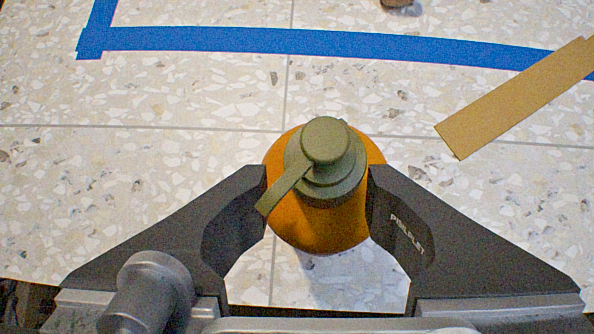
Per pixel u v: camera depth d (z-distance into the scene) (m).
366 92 0.382
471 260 0.086
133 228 0.348
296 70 0.391
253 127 0.374
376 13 0.410
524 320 0.070
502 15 0.407
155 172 0.363
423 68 0.389
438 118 0.372
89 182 0.362
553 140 0.363
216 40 0.404
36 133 0.380
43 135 0.379
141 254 0.070
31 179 0.365
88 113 0.384
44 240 0.346
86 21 0.420
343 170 0.137
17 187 0.363
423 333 0.053
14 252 0.343
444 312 0.072
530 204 0.345
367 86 0.384
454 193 0.350
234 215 0.121
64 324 0.070
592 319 0.995
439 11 0.410
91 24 0.418
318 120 0.123
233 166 0.363
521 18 0.406
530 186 0.350
